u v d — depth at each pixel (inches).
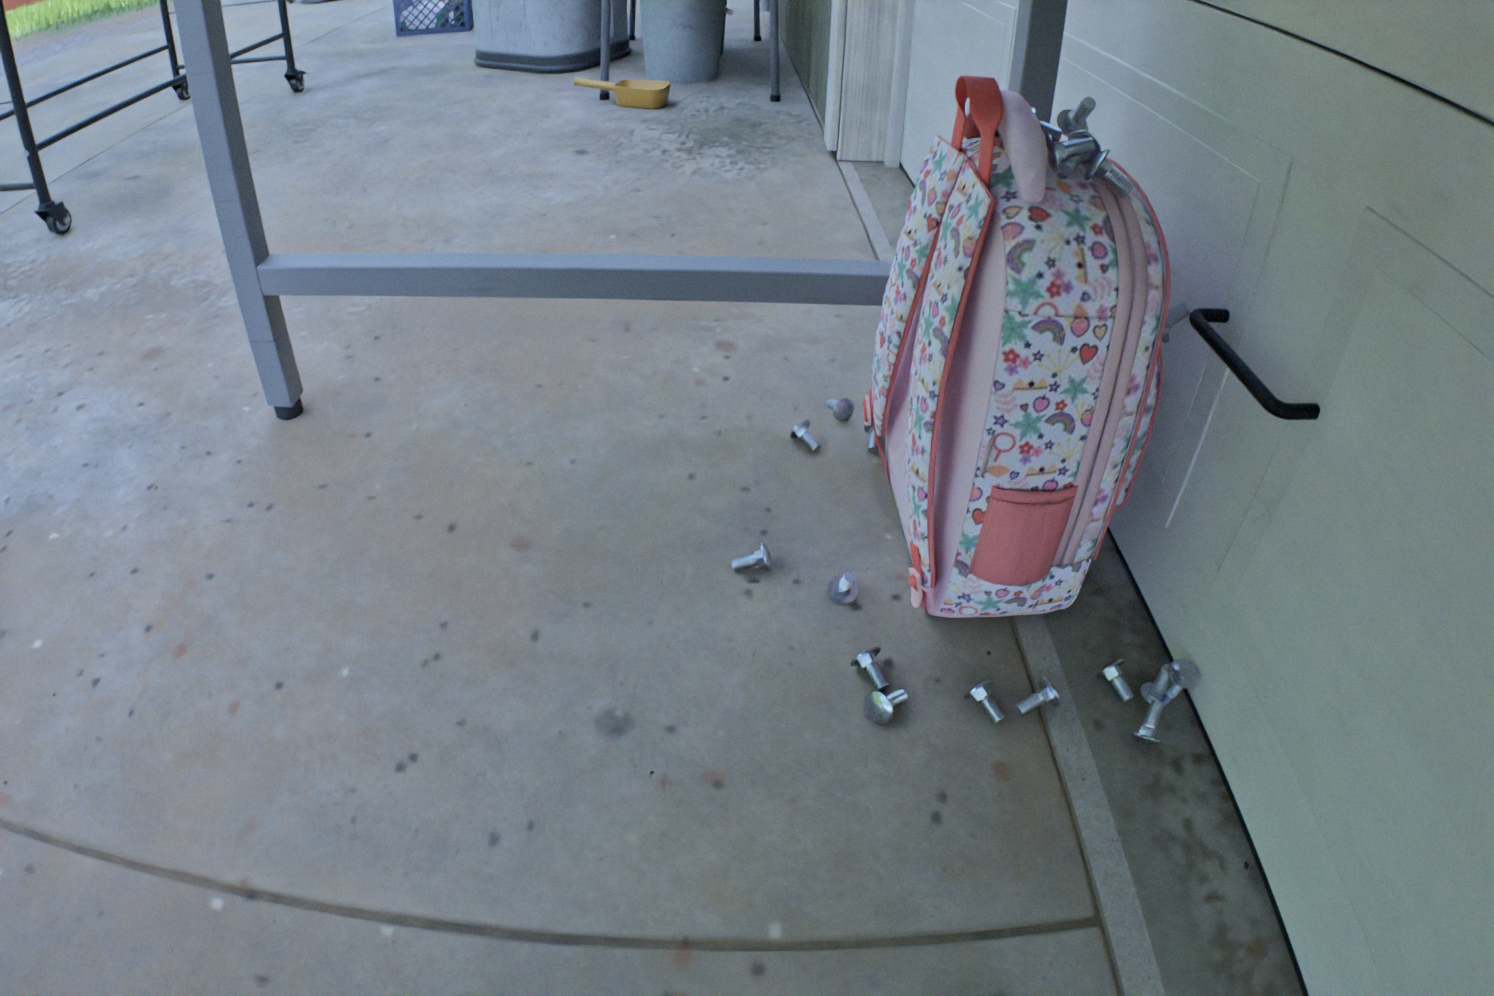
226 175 34.15
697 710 26.95
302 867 21.39
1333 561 18.71
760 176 71.24
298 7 185.52
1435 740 13.86
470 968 19.22
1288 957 17.35
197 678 27.09
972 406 25.32
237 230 35.53
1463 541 14.02
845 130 73.41
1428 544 15.17
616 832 23.06
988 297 23.94
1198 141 25.94
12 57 55.19
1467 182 14.13
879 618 30.26
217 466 37.67
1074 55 35.93
